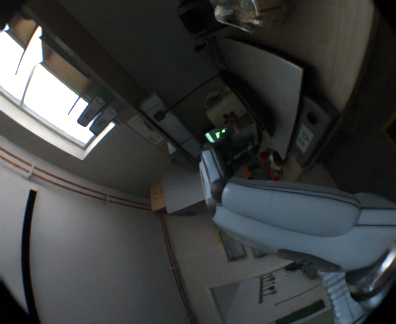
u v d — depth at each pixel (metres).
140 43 0.453
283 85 0.178
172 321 0.778
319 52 0.100
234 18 0.132
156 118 0.521
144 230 1.447
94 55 0.306
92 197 0.986
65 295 0.295
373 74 0.210
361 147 0.580
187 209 1.126
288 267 2.055
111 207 1.201
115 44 0.409
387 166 0.332
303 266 1.769
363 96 0.341
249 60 0.228
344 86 0.093
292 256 0.050
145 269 1.087
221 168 0.085
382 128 0.327
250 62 0.230
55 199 0.665
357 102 0.404
